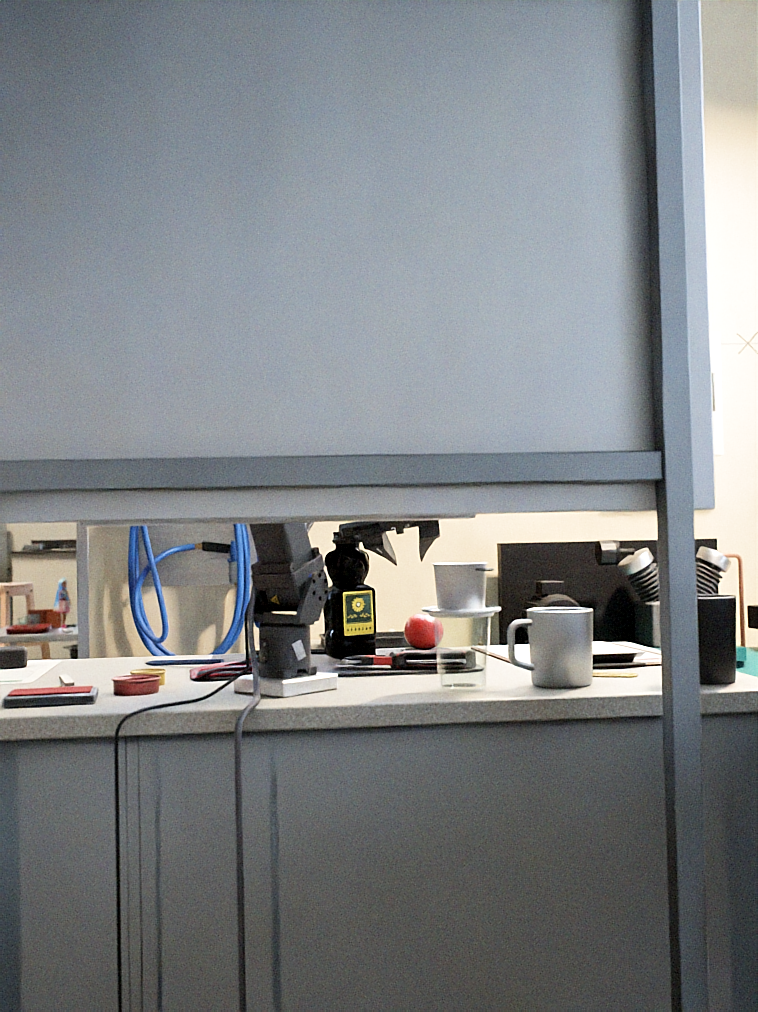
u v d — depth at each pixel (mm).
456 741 1250
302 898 1227
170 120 1137
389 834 1239
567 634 1309
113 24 1135
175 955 1212
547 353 1167
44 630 6265
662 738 1272
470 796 1249
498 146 1169
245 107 1145
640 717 1271
